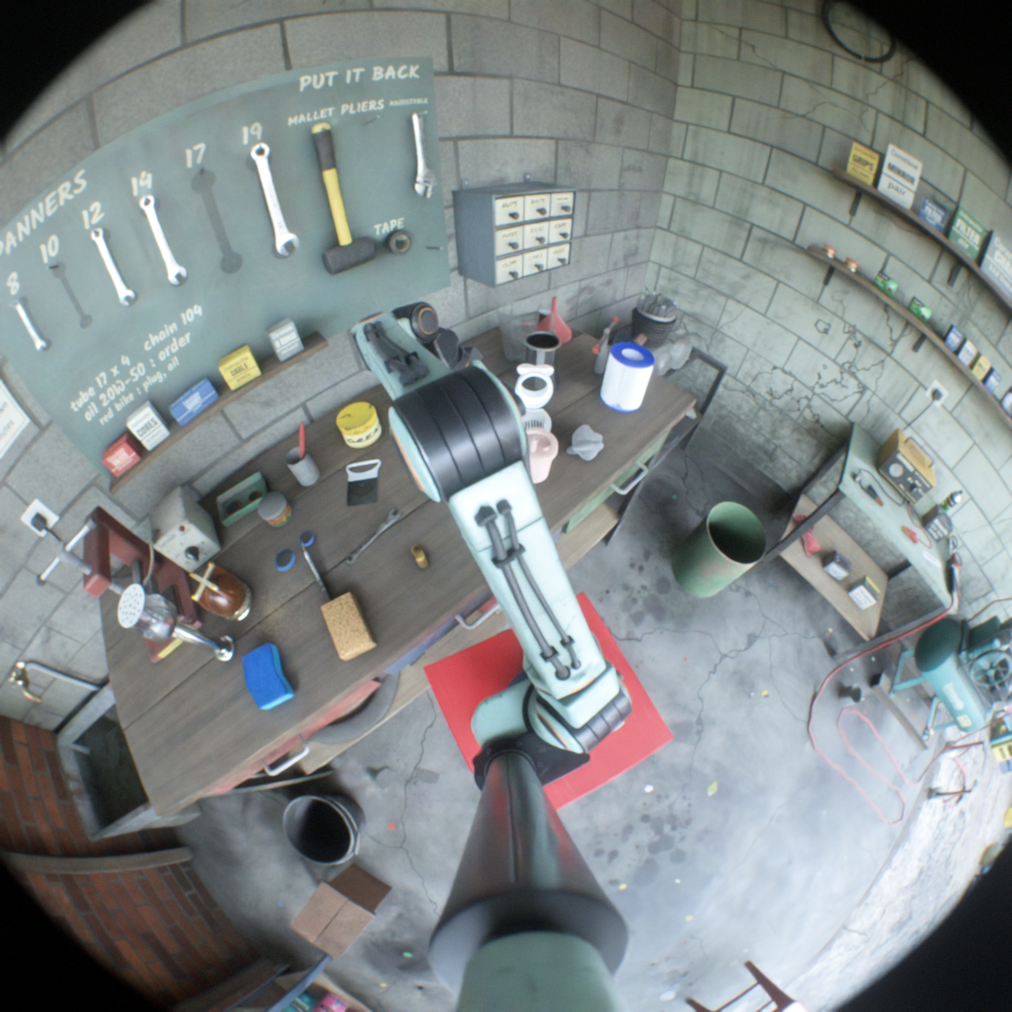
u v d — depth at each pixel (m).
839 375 1.001
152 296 0.388
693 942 0.527
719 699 1.163
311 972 0.372
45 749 0.377
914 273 0.498
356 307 0.728
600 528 1.381
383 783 1.031
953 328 0.414
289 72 0.243
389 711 1.013
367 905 0.611
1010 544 0.425
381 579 0.613
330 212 0.528
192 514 0.581
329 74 0.288
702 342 1.470
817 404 1.155
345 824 0.921
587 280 1.229
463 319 0.993
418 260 0.745
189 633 0.420
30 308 0.186
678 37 0.433
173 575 0.585
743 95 0.520
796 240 0.825
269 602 0.583
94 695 0.652
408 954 0.582
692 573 1.338
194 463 0.676
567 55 0.454
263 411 0.747
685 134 0.822
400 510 0.694
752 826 0.821
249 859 0.753
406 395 0.186
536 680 0.256
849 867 0.500
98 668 0.647
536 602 0.222
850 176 0.413
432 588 0.604
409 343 0.265
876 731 0.899
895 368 0.764
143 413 0.467
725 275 1.166
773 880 0.627
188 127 0.215
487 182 0.701
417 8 0.227
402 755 1.101
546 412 0.841
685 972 0.416
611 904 0.050
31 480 0.330
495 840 0.094
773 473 1.535
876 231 0.534
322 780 1.019
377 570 0.623
